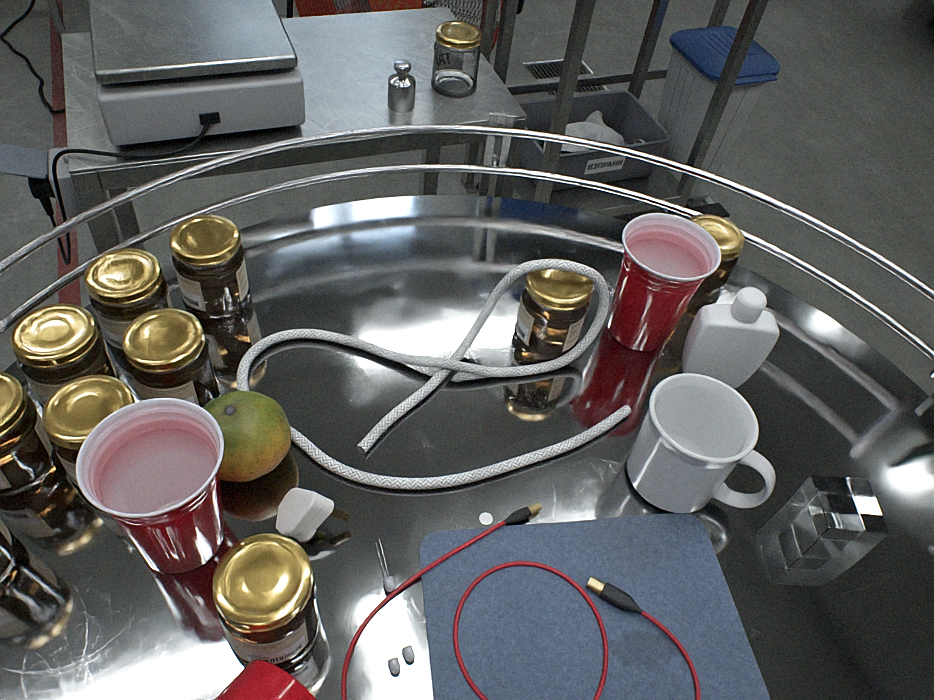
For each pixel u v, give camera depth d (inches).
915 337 30.88
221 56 35.12
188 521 20.53
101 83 33.63
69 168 35.03
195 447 22.42
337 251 33.04
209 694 20.62
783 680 22.38
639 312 29.07
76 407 22.42
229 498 24.60
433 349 29.76
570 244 34.89
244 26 37.23
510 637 22.31
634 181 84.63
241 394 24.54
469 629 22.35
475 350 29.94
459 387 28.61
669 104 86.07
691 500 24.99
